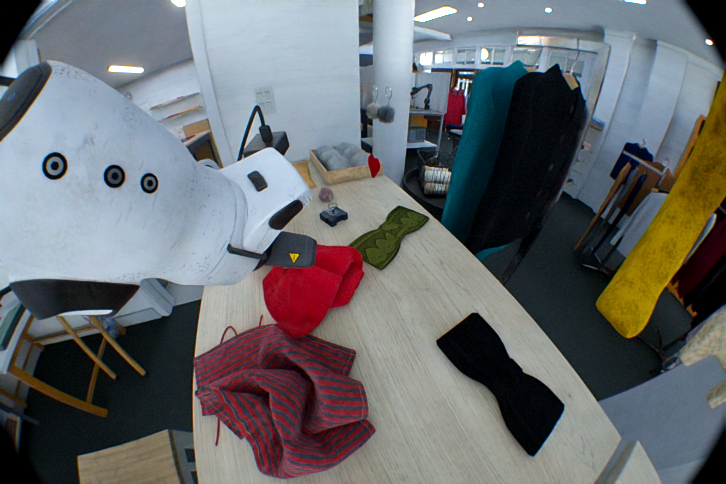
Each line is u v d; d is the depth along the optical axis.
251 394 0.197
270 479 0.149
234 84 0.629
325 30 0.610
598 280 1.366
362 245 0.446
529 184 0.431
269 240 0.155
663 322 0.836
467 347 0.271
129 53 1.342
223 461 0.155
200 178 0.091
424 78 3.180
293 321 0.320
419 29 3.697
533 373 0.234
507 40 2.781
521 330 0.293
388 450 0.185
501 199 0.417
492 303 0.340
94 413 0.462
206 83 0.568
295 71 0.692
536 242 1.811
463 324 0.300
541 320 1.167
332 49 0.677
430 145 3.533
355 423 0.204
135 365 0.767
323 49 0.666
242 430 0.163
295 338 0.294
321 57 0.687
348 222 0.531
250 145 0.201
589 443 0.129
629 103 1.305
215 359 0.256
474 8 2.131
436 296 0.359
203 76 0.545
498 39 2.945
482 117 0.370
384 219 0.539
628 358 0.768
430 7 2.452
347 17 0.594
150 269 0.070
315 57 0.679
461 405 0.220
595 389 0.716
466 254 0.438
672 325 0.767
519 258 0.576
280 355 0.253
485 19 2.462
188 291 1.390
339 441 0.181
